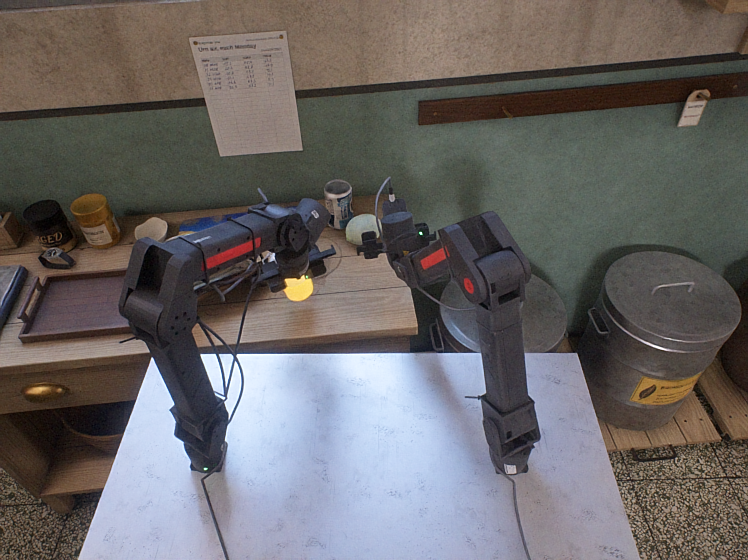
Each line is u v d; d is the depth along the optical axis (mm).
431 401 1050
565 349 2003
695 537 1660
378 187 1527
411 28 1230
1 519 1783
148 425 1040
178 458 991
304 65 1267
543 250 1761
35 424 1674
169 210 1520
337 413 1040
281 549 877
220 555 874
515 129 1436
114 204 1490
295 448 995
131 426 1040
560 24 1254
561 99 1368
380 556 863
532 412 875
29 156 1369
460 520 896
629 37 1291
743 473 1788
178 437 940
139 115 1317
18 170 1393
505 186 1565
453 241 776
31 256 1417
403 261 1015
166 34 1193
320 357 1132
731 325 1472
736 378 1843
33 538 1737
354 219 1364
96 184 1441
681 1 1244
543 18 1241
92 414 1819
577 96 1366
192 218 1499
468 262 762
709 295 1544
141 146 1375
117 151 1379
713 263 1877
